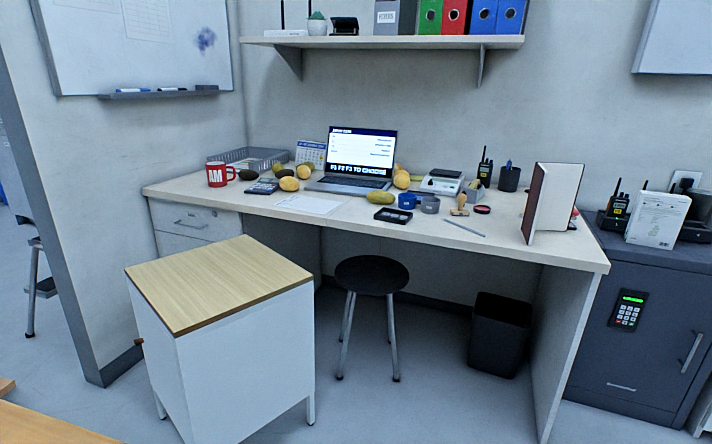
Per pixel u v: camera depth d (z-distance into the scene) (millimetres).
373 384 1494
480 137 1613
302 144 1827
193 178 1594
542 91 1473
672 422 1330
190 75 1575
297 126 1903
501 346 1489
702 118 1329
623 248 1207
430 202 1233
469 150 1648
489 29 1216
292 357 1125
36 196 1155
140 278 1037
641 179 1459
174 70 1494
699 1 1167
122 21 1261
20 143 1091
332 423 1320
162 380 1076
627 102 1389
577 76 1415
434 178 1527
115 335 1446
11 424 189
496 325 1464
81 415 1321
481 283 1833
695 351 1219
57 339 1688
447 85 1587
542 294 1607
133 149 1391
